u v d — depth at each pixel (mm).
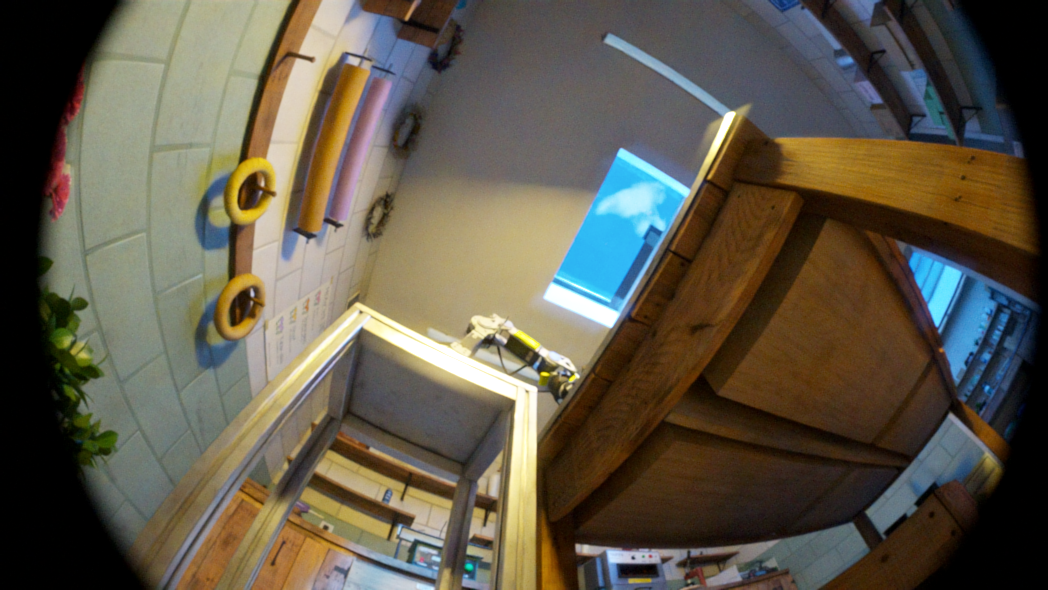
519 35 1708
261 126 642
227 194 578
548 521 510
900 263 330
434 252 2218
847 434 495
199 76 362
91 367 148
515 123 1921
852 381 428
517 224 2155
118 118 198
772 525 640
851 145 212
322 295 1554
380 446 583
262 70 550
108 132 185
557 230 2170
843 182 218
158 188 379
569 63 1779
